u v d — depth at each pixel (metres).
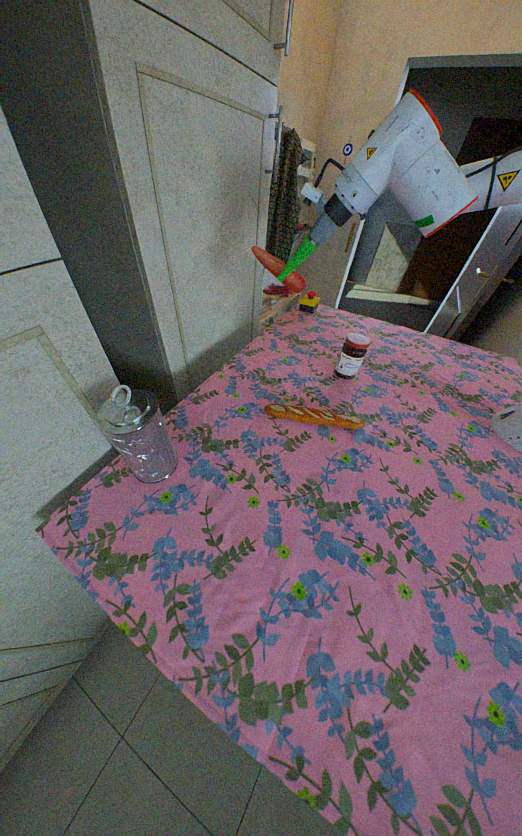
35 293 0.276
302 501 0.422
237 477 0.452
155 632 0.287
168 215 0.486
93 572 0.330
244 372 0.693
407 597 0.322
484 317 1.334
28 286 0.267
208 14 0.355
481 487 0.449
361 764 0.212
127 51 0.296
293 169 1.435
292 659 0.274
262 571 0.342
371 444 0.519
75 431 0.404
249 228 0.749
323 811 0.189
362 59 1.381
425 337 0.906
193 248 0.585
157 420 0.355
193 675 0.260
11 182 0.215
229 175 0.580
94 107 0.323
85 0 0.238
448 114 2.450
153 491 0.425
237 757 0.659
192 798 0.591
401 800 0.193
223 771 0.636
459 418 0.588
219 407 0.586
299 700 0.248
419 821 0.183
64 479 0.421
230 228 0.672
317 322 0.956
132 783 0.603
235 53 0.434
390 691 0.253
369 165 0.328
